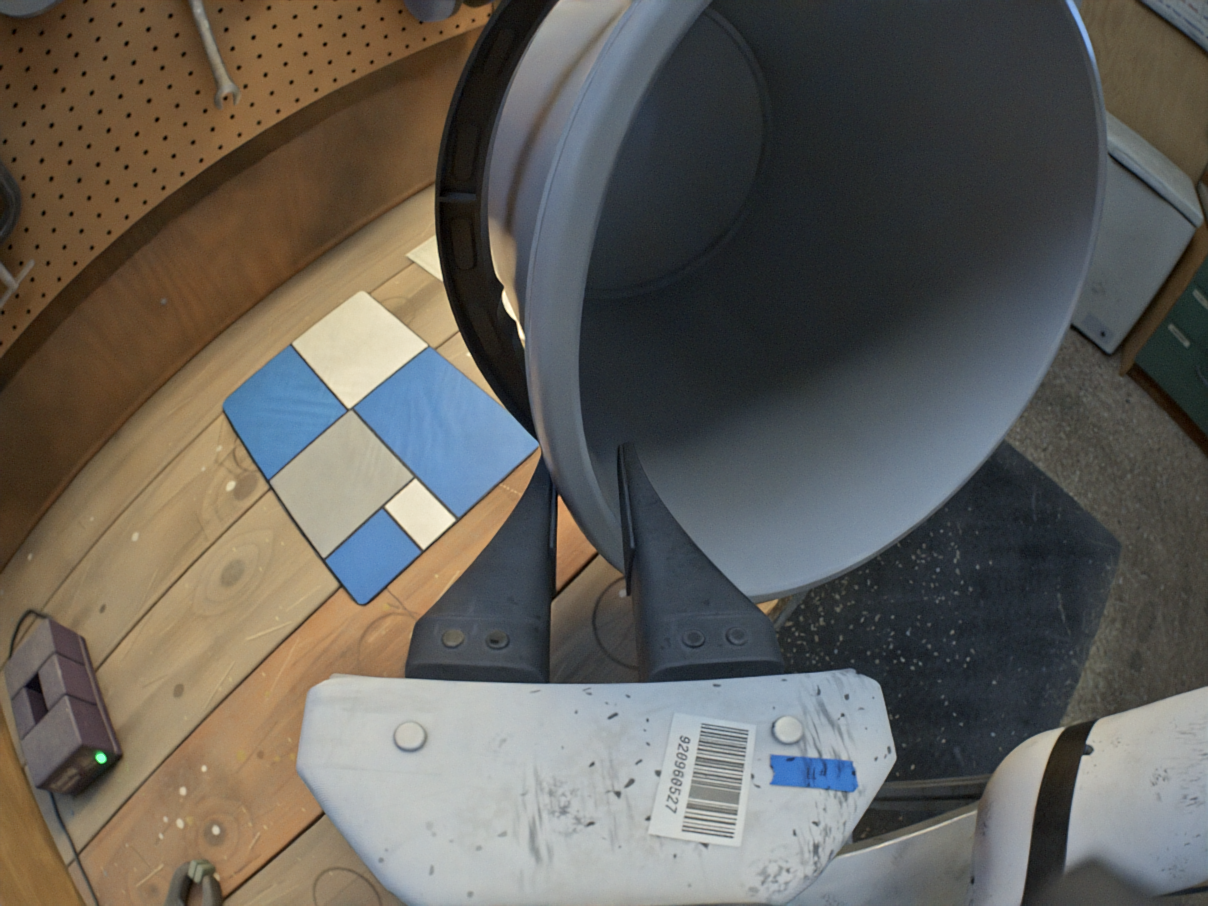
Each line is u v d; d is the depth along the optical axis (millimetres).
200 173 484
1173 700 175
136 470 537
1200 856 95
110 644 429
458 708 93
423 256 681
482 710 93
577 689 99
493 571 128
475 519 504
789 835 75
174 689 413
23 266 336
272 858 347
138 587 464
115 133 353
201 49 371
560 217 103
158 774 367
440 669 108
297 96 501
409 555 485
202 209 514
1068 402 1648
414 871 69
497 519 504
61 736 309
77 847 300
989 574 1356
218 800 364
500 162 181
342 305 644
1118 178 1260
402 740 86
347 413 563
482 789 81
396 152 684
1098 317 1672
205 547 490
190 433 561
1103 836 155
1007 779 241
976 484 1498
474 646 110
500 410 559
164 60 346
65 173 328
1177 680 1089
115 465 542
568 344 120
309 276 681
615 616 460
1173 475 1474
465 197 159
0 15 143
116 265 457
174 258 520
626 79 89
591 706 95
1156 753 155
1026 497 1467
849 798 81
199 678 422
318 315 642
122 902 281
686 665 109
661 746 89
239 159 514
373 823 75
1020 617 1284
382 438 546
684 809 79
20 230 313
